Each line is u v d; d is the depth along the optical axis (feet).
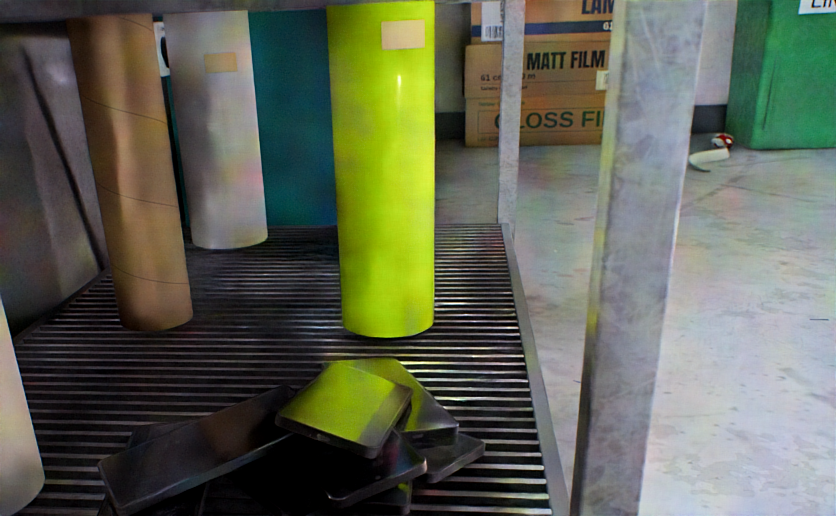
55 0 1.084
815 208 6.155
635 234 1.130
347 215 2.701
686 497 2.691
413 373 2.597
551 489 1.940
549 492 1.931
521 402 2.382
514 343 2.791
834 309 4.207
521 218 6.245
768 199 6.482
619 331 1.195
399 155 2.563
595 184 7.274
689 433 3.082
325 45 4.574
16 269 3.243
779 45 8.023
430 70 2.534
